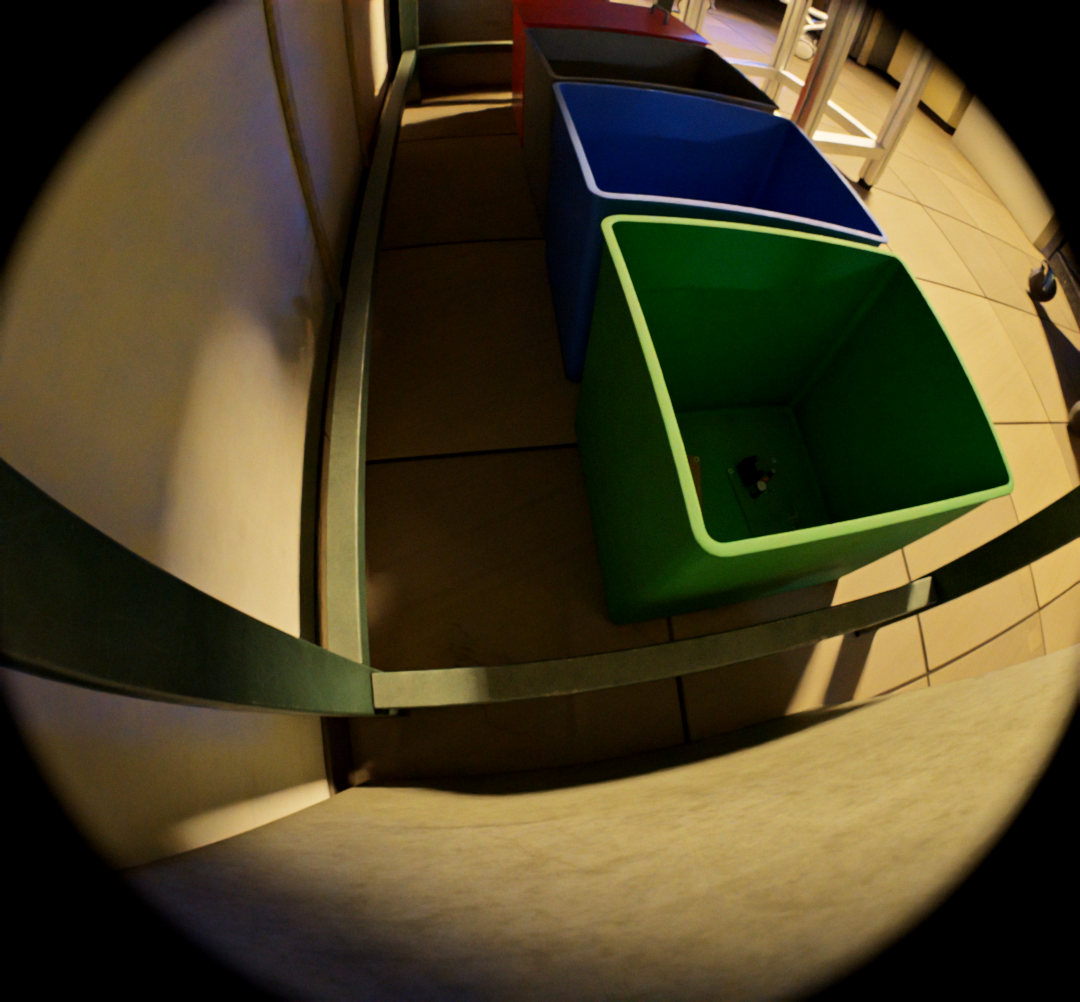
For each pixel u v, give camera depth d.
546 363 0.612
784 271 0.396
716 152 0.537
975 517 0.576
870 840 0.092
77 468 0.132
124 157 0.132
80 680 0.066
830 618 0.359
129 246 0.155
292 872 0.126
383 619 0.480
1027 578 0.541
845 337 0.481
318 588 0.417
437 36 0.799
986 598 0.524
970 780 0.094
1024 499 0.601
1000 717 0.134
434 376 0.594
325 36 0.372
